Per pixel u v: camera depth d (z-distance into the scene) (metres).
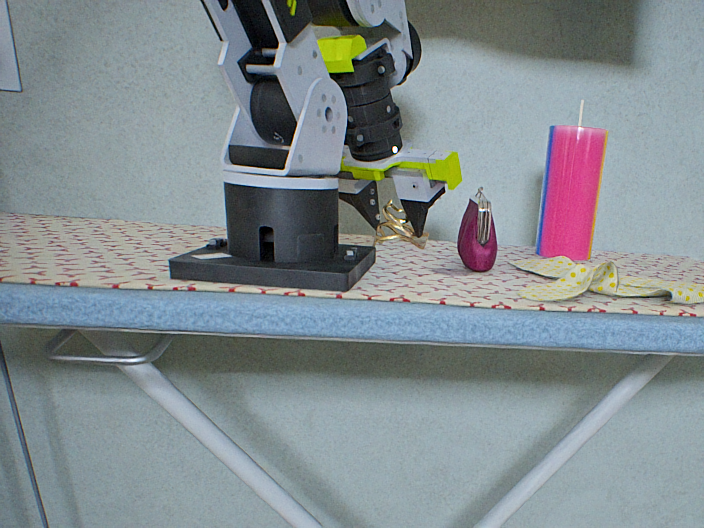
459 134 0.835
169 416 0.939
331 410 0.963
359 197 0.671
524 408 0.997
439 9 0.779
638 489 1.078
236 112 0.492
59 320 0.425
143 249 0.580
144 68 0.769
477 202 0.585
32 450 0.937
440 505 1.048
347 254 0.524
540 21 0.796
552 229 0.705
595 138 0.667
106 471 0.962
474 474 1.032
